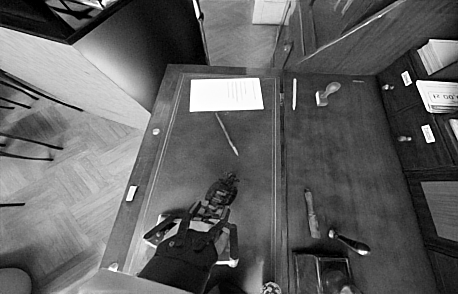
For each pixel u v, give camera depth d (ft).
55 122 4.066
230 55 4.978
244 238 0.991
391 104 1.283
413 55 1.153
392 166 1.165
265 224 1.020
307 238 0.991
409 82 1.160
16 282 2.693
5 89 4.442
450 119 0.941
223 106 1.350
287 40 2.986
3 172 3.588
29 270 2.926
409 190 1.102
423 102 1.062
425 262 0.949
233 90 1.412
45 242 3.091
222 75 1.481
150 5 1.361
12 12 1.077
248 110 1.339
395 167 1.162
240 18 5.653
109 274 0.361
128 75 1.505
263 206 1.060
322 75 1.482
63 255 3.015
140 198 1.083
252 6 5.916
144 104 1.872
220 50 5.057
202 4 5.944
